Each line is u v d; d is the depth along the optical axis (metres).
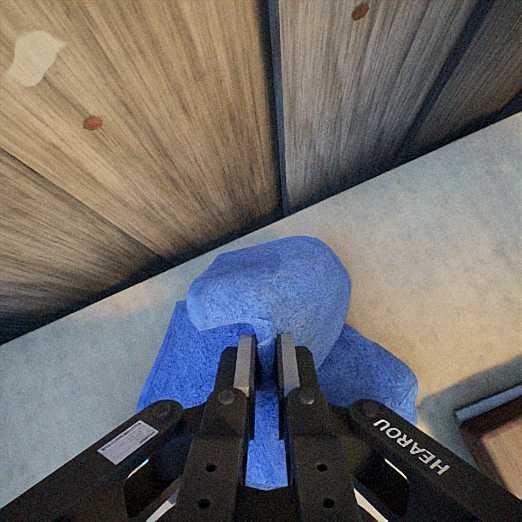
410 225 0.270
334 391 0.220
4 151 0.141
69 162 0.148
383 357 0.232
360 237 0.270
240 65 0.149
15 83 0.109
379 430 0.108
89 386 0.262
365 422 0.111
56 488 0.092
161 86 0.138
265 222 0.331
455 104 0.258
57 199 0.180
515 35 0.209
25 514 0.086
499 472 0.204
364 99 0.202
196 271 0.273
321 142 0.222
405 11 0.154
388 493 0.112
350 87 0.184
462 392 0.246
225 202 0.253
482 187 0.272
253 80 0.160
